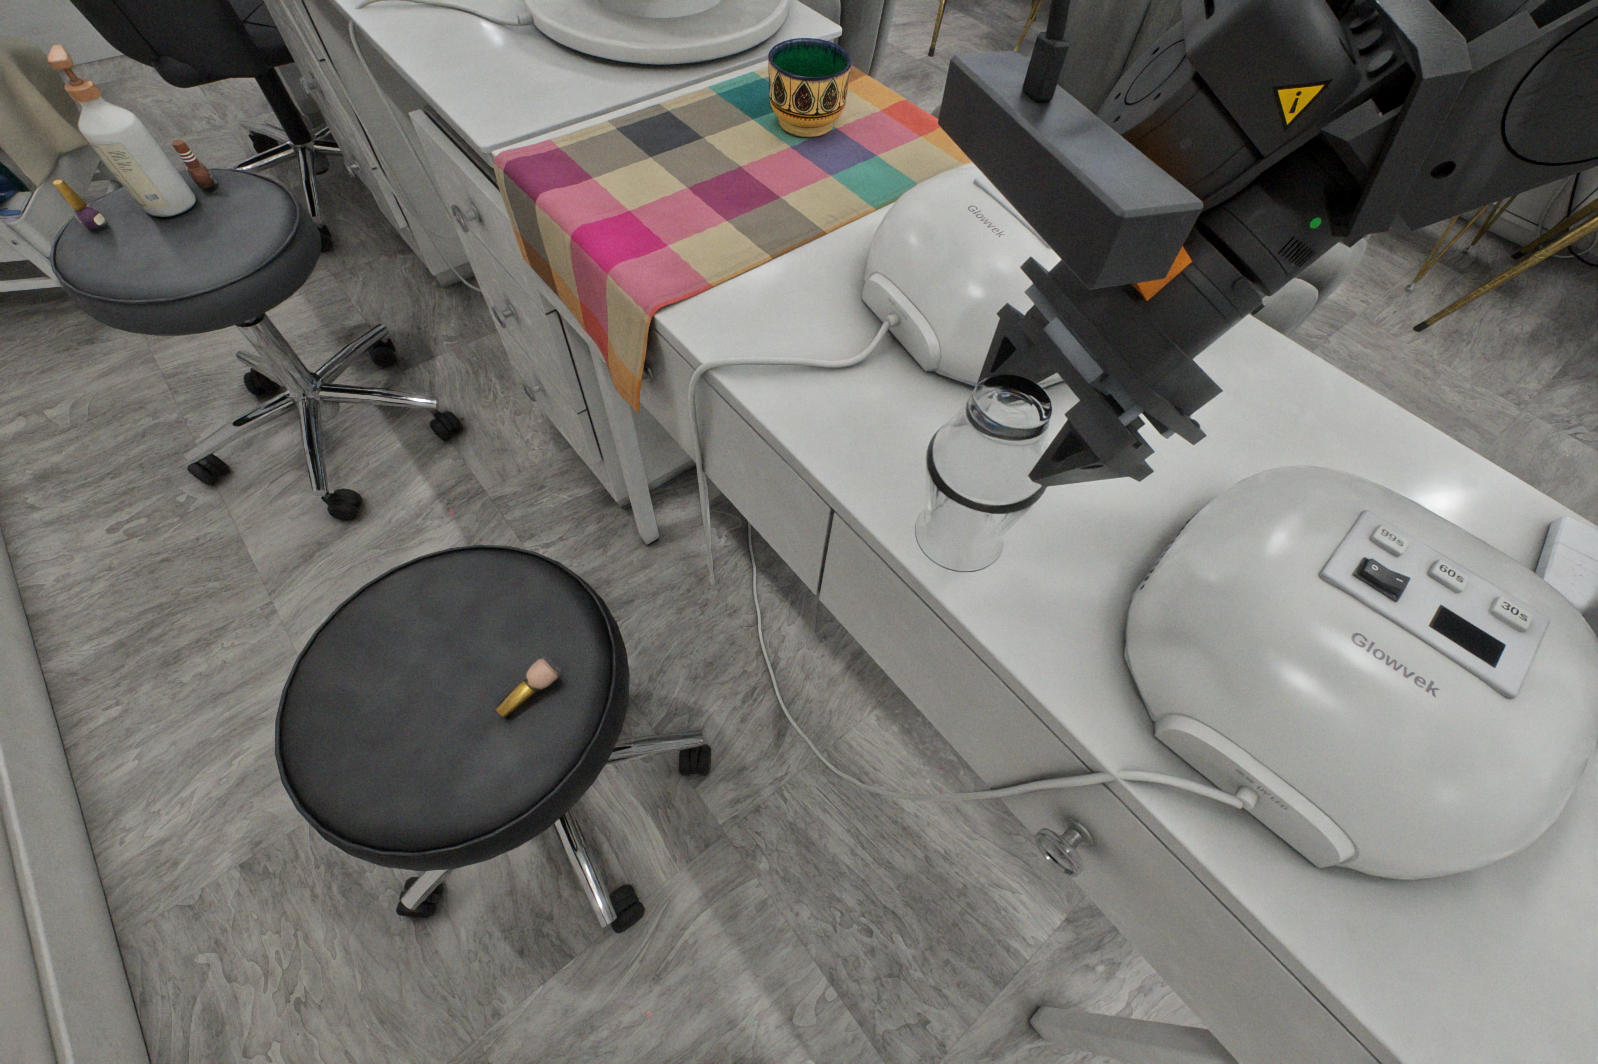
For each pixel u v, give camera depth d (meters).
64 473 1.391
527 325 1.064
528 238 0.760
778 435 0.542
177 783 1.095
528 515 1.389
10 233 1.430
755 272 0.646
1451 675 0.360
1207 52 0.238
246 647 1.217
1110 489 0.529
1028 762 0.492
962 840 1.103
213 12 1.359
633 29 0.837
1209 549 0.422
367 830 0.638
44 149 1.523
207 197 1.112
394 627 0.740
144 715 1.148
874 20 1.339
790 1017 0.970
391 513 1.376
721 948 1.009
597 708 0.711
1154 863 0.430
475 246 1.061
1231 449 0.556
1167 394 0.311
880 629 0.576
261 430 1.470
